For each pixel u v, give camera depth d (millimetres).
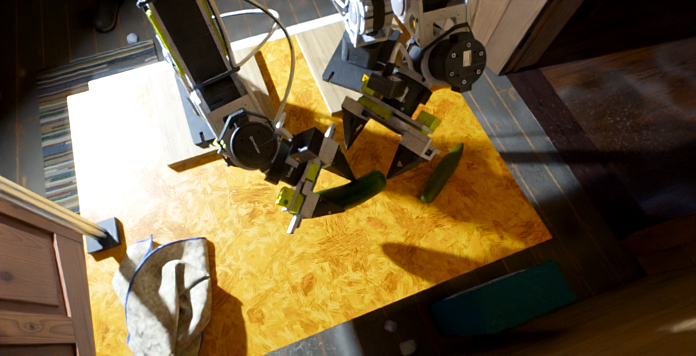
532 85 1853
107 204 731
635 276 1472
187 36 479
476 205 731
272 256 690
